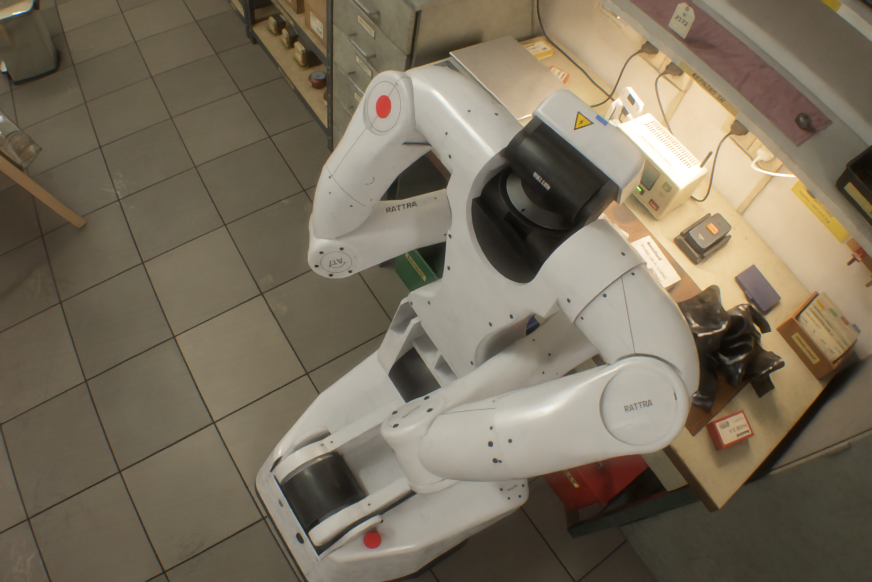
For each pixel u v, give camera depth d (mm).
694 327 1038
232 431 1641
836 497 824
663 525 1355
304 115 2370
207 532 1473
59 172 2059
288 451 1239
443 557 1437
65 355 1676
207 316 1828
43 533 1378
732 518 1099
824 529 871
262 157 2218
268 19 2561
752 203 1256
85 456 1522
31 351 1662
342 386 1379
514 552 1558
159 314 1806
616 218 1220
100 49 2482
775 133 895
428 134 663
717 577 1224
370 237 836
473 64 1300
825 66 951
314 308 1899
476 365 762
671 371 490
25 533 1366
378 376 1405
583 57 1525
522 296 618
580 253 542
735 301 1147
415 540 1205
